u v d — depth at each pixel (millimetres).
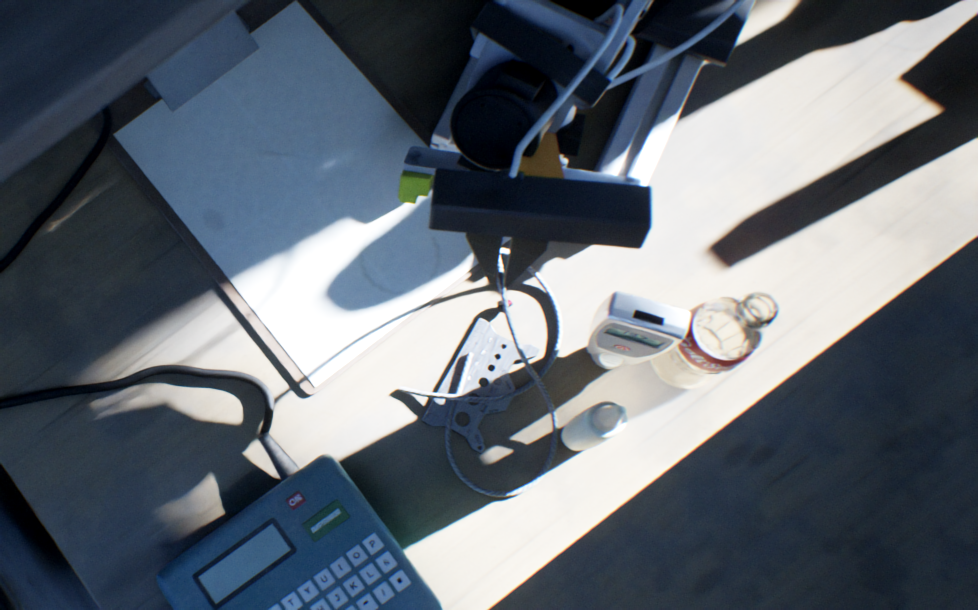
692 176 940
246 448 921
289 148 980
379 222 954
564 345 915
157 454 927
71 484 928
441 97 981
